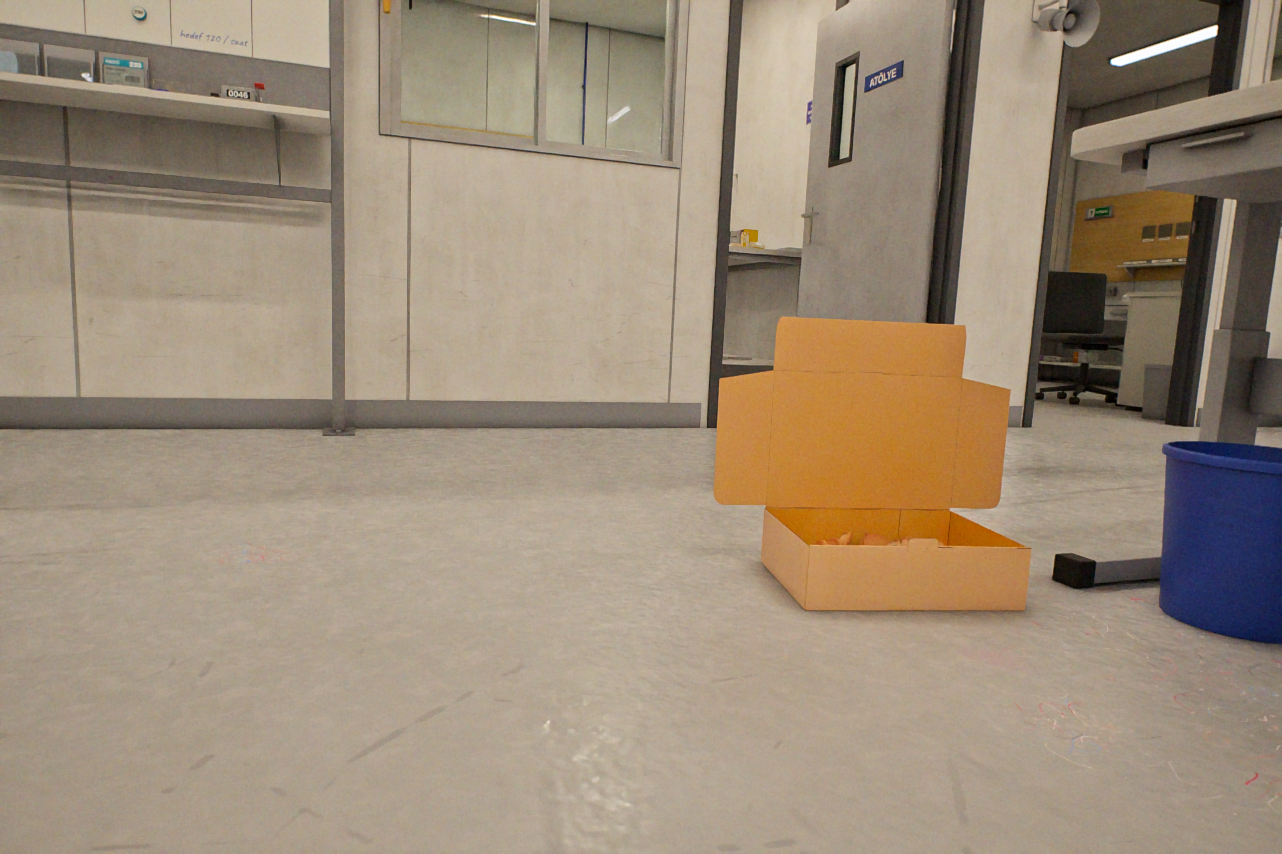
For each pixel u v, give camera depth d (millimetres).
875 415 1450
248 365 2734
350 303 2813
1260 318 1456
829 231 4413
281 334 2755
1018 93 3612
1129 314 5138
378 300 2842
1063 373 8762
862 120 4127
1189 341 4211
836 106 4365
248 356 2730
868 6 4076
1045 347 8795
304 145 2698
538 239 2998
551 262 3026
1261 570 1153
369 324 2844
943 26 3565
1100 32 6373
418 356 2914
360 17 2700
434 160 2839
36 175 2369
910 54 3774
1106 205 8238
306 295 2763
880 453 1460
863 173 4121
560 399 3111
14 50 2309
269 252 2708
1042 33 3610
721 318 3274
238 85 2509
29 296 2504
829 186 4411
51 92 2230
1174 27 6207
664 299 3194
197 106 2315
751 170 5836
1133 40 6510
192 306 2655
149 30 2411
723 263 3243
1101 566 1394
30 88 2197
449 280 2913
